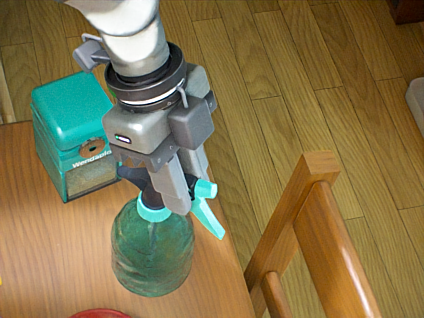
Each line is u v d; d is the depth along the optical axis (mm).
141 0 696
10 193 1038
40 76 2037
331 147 1993
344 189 1931
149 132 749
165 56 743
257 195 1904
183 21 2172
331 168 938
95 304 968
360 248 1851
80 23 2139
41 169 1060
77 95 969
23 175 1053
